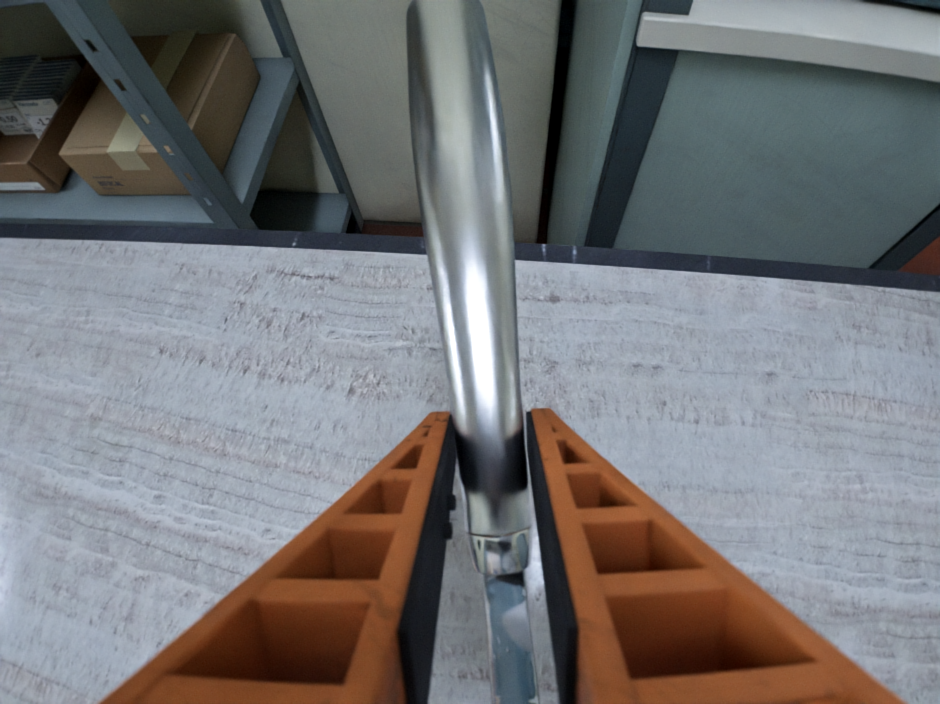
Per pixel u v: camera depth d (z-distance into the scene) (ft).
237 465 1.075
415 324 1.196
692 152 1.364
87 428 1.117
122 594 0.971
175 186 2.447
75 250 1.323
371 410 1.116
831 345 1.139
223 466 1.075
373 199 4.148
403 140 3.516
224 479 1.064
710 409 1.091
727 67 1.112
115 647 0.930
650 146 1.363
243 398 1.136
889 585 0.928
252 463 1.076
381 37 2.787
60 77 2.528
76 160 2.291
